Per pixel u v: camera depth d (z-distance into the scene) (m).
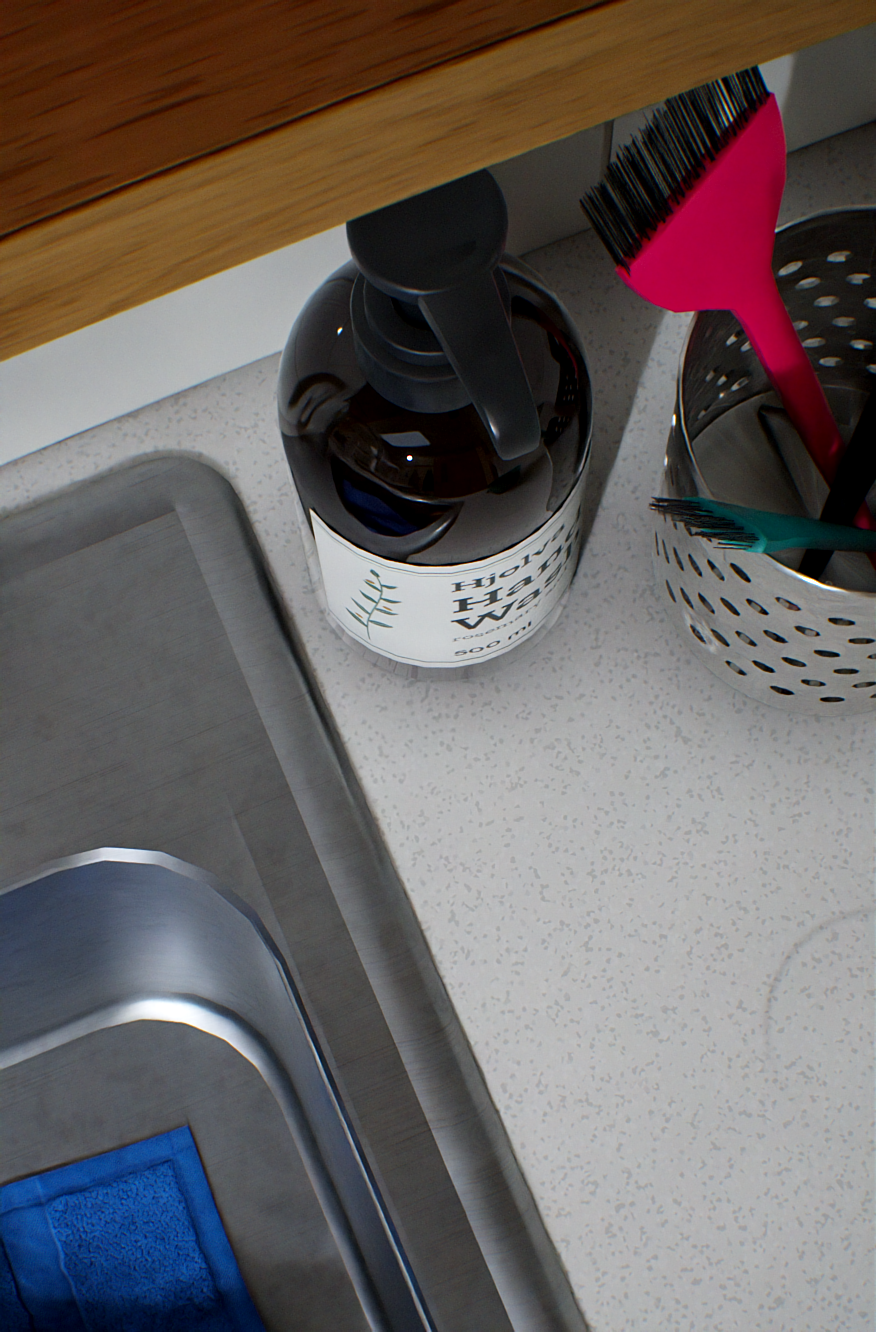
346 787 0.810
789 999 0.799
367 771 0.815
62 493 0.833
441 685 0.819
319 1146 0.949
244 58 0.277
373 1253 0.885
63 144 0.276
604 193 0.653
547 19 0.277
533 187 0.797
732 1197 0.789
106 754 0.815
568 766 0.814
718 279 0.689
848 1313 0.782
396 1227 0.787
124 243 0.285
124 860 0.812
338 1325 0.951
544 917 0.805
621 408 0.834
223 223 0.290
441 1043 0.795
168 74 0.277
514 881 0.808
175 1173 0.961
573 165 0.793
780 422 0.816
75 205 0.275
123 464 0.834
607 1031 0.799
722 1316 0.782
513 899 0.807
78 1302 0.944
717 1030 0.798
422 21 0.278
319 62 0.277
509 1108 0.795
